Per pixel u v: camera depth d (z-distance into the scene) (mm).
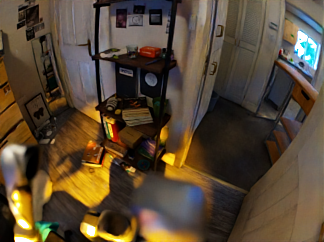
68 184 1229
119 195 1222
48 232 504
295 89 1057
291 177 555
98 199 1171
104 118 1227
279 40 1270
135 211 139
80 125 1805
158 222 131
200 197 170
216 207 1153
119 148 1290
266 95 2678
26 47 1104
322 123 374
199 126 1878
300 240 198
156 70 709
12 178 151
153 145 1266
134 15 766
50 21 1195
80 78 1512
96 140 1649
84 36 1104
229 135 1787
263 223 588
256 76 1833
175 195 156
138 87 1134
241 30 1553
